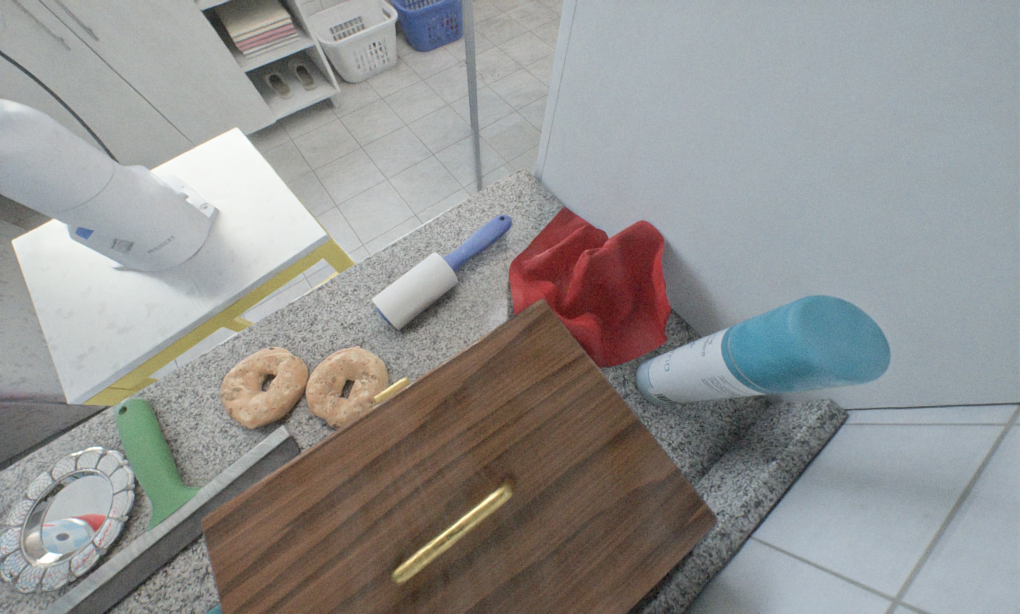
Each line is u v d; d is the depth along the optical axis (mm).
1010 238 172
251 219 573
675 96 272
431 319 411
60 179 385
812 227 244
